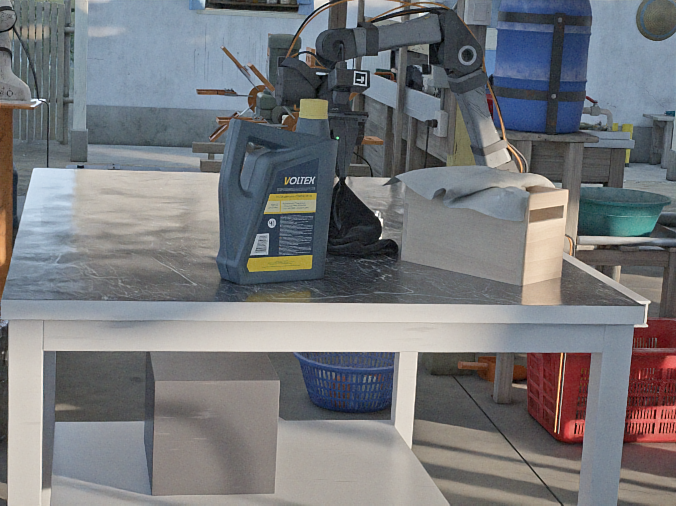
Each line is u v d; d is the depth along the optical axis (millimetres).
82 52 9923
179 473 2985
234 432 2990
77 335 2006
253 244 2147
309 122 2178
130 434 3381
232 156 2109
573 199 4513
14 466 2028
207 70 11244
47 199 2865
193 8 10788
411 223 2394
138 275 2176
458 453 4091
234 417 2983
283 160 2141
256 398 2984
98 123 11178
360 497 3043
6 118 5348
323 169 2182
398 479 3169
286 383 4719
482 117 2614
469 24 4689
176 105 11261
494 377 4853
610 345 2165
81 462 3167
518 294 2188
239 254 2131
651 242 4589
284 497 3018
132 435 3374
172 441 2968
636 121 11917
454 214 2329
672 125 11977
